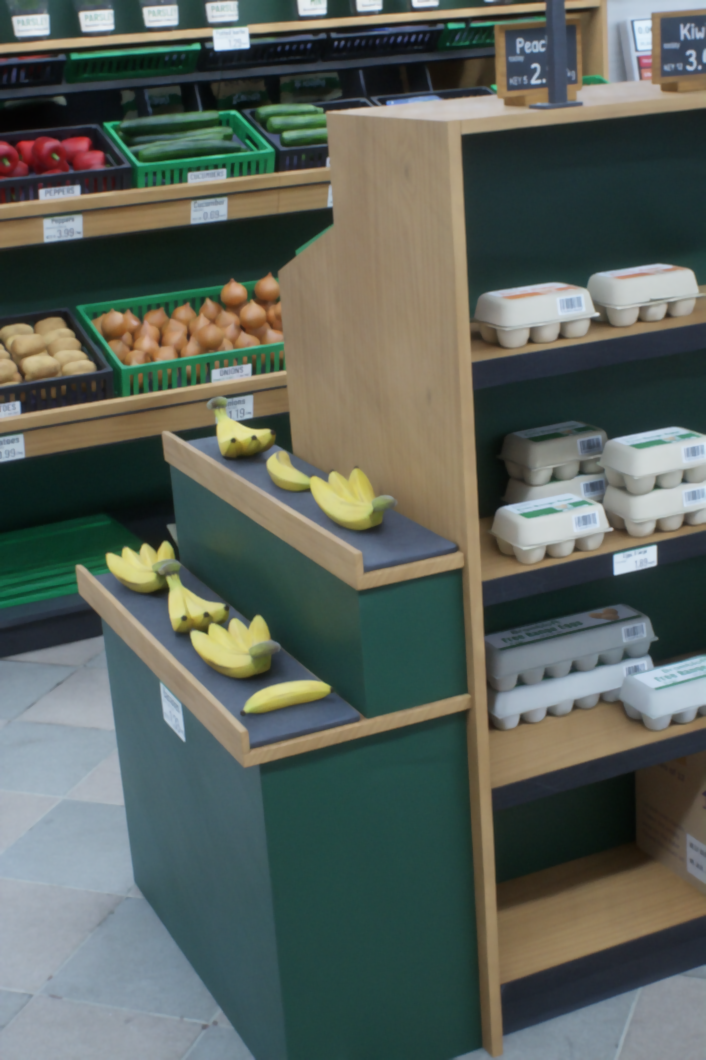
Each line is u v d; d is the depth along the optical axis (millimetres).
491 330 2337
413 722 2336
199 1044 2638
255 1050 2575
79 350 4278
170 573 2824
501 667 2566
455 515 2302
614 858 2874
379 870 2402
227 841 2492
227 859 2511
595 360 2295
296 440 2816
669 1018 2617
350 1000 2441
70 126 4516
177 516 2984
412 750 2372
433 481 2347
